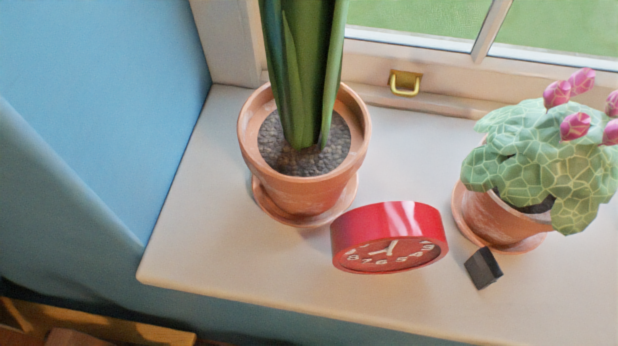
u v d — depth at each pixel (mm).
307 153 472
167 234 543
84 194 401
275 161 466
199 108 656
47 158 345
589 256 533
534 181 394
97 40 382
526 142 395
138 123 477
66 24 340
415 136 630
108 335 904
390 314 493
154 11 475
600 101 611
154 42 485
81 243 532
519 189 401
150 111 501
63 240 535
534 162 389
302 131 427
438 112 656
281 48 342
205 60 651
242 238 541
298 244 538
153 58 489
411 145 621
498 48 732
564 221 397
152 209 545
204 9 560
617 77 584
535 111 405
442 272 520
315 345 931
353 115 500
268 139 482
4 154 337
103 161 420
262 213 560
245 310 724
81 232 490
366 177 591
